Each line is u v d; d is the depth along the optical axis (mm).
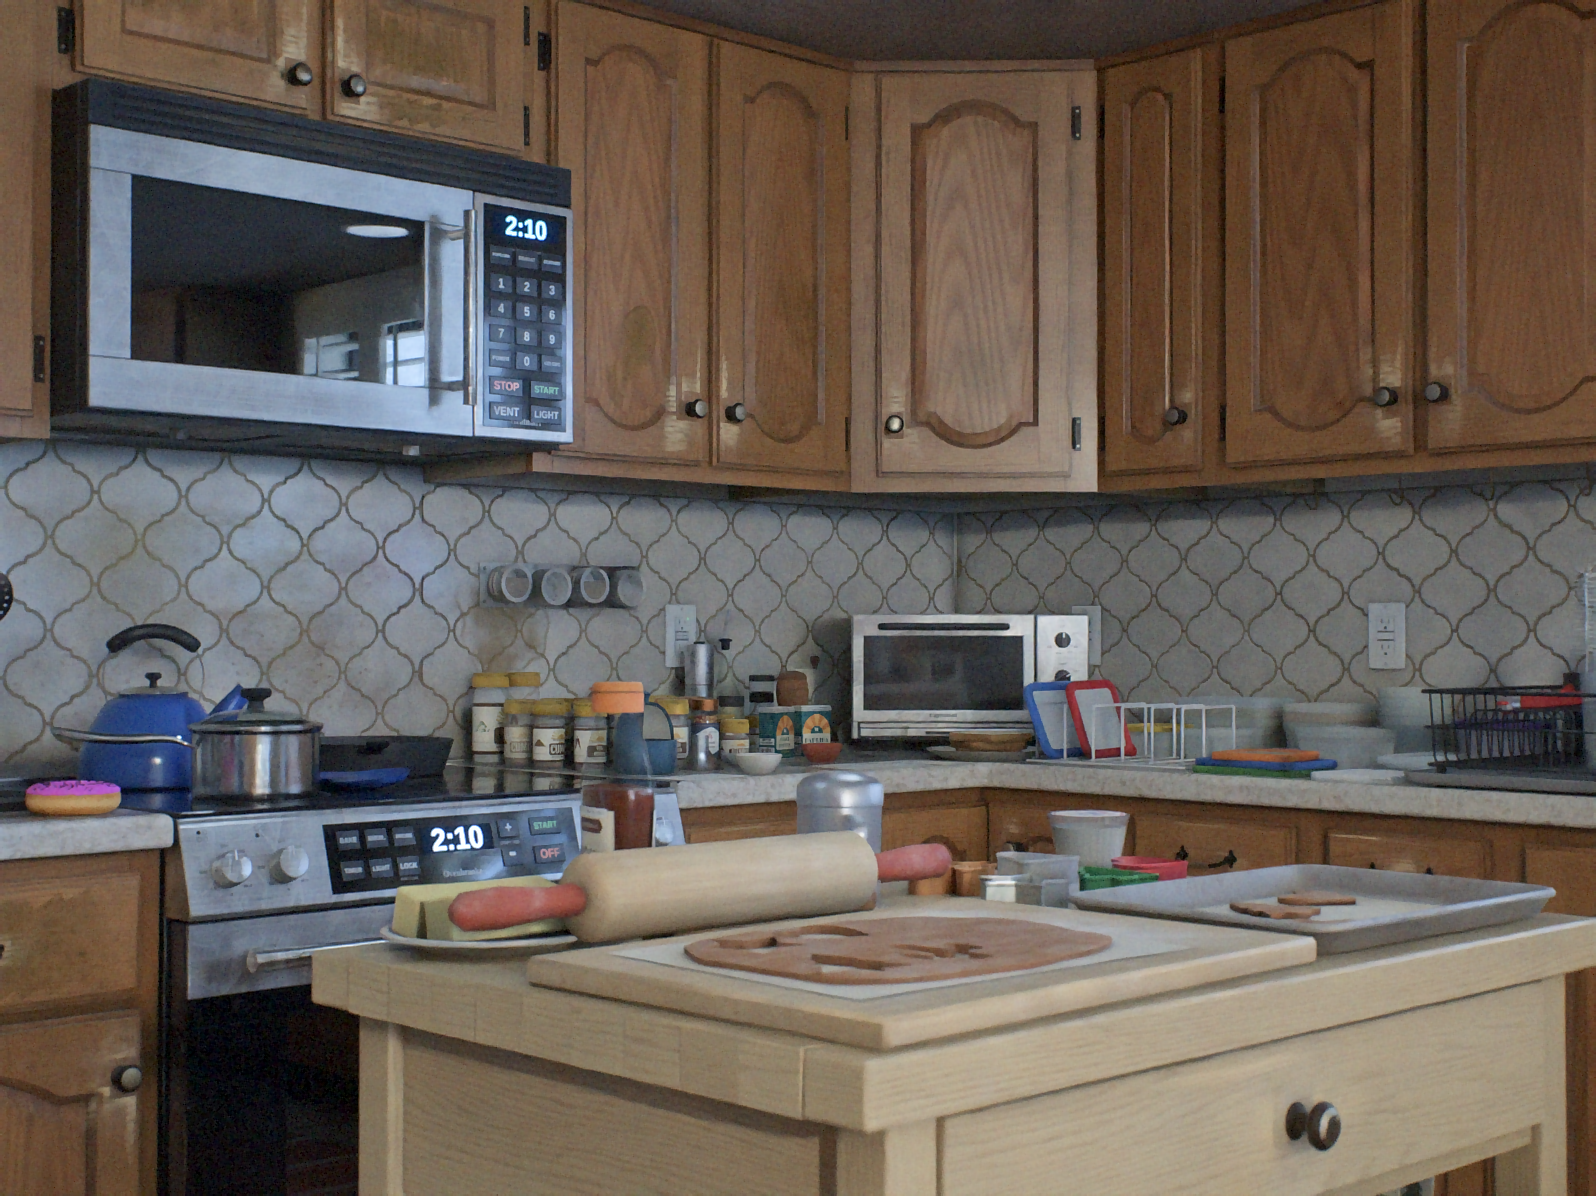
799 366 3622
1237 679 3857
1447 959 1506
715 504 3906
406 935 1481
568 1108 1349
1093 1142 1246
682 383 3436
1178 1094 1304
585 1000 1287
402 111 3074
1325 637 3726
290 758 2682
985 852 3472
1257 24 3481
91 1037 2413
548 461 3273
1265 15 3480
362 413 2923
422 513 3467
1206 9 3446
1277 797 3047
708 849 1514
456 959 1450
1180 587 3951
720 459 3491
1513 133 3145
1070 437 3710
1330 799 2984
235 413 2790
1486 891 1707
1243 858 3105
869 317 3733
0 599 2754
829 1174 1179
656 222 3406
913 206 3719
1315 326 3384
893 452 3708
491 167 3083
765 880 1529
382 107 3052
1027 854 1926
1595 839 2742
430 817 2705
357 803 2645
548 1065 1365
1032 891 1687
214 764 2664
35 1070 2368
